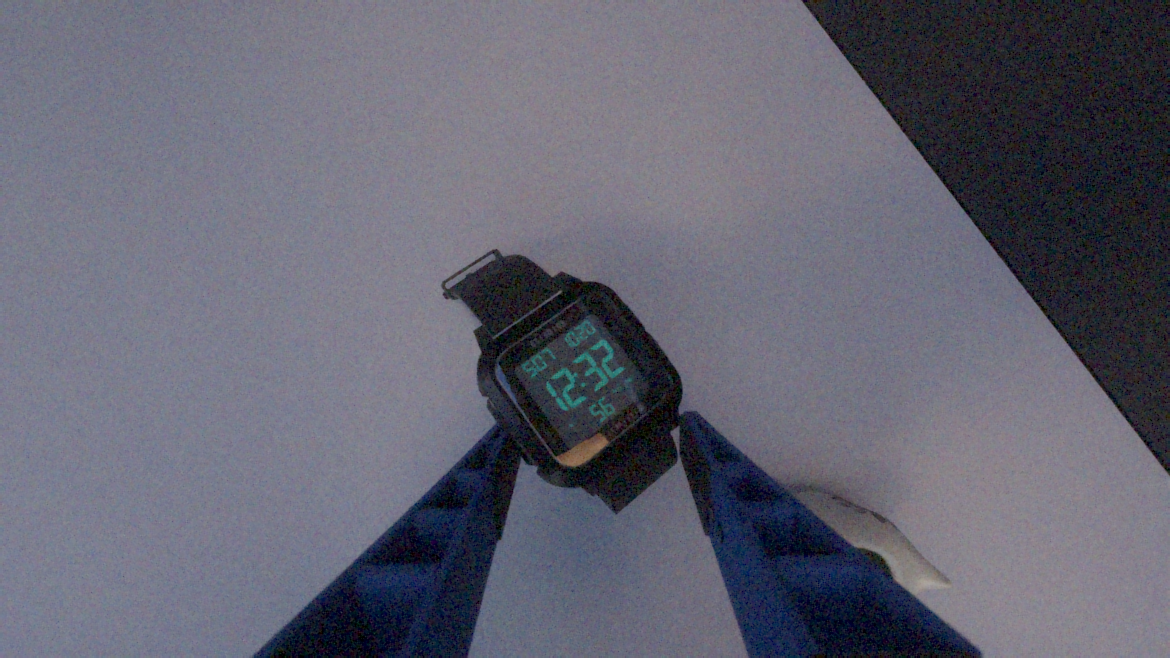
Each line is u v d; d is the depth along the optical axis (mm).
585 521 190
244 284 200
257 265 203
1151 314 200
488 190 223
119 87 218
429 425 193
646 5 262
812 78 260
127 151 210
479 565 91
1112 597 203
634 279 219
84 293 193
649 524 192
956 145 237
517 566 183
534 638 177
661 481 197
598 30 254
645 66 251
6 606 164
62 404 182
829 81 261
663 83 249
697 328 216
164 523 175
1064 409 223
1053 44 188
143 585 169
